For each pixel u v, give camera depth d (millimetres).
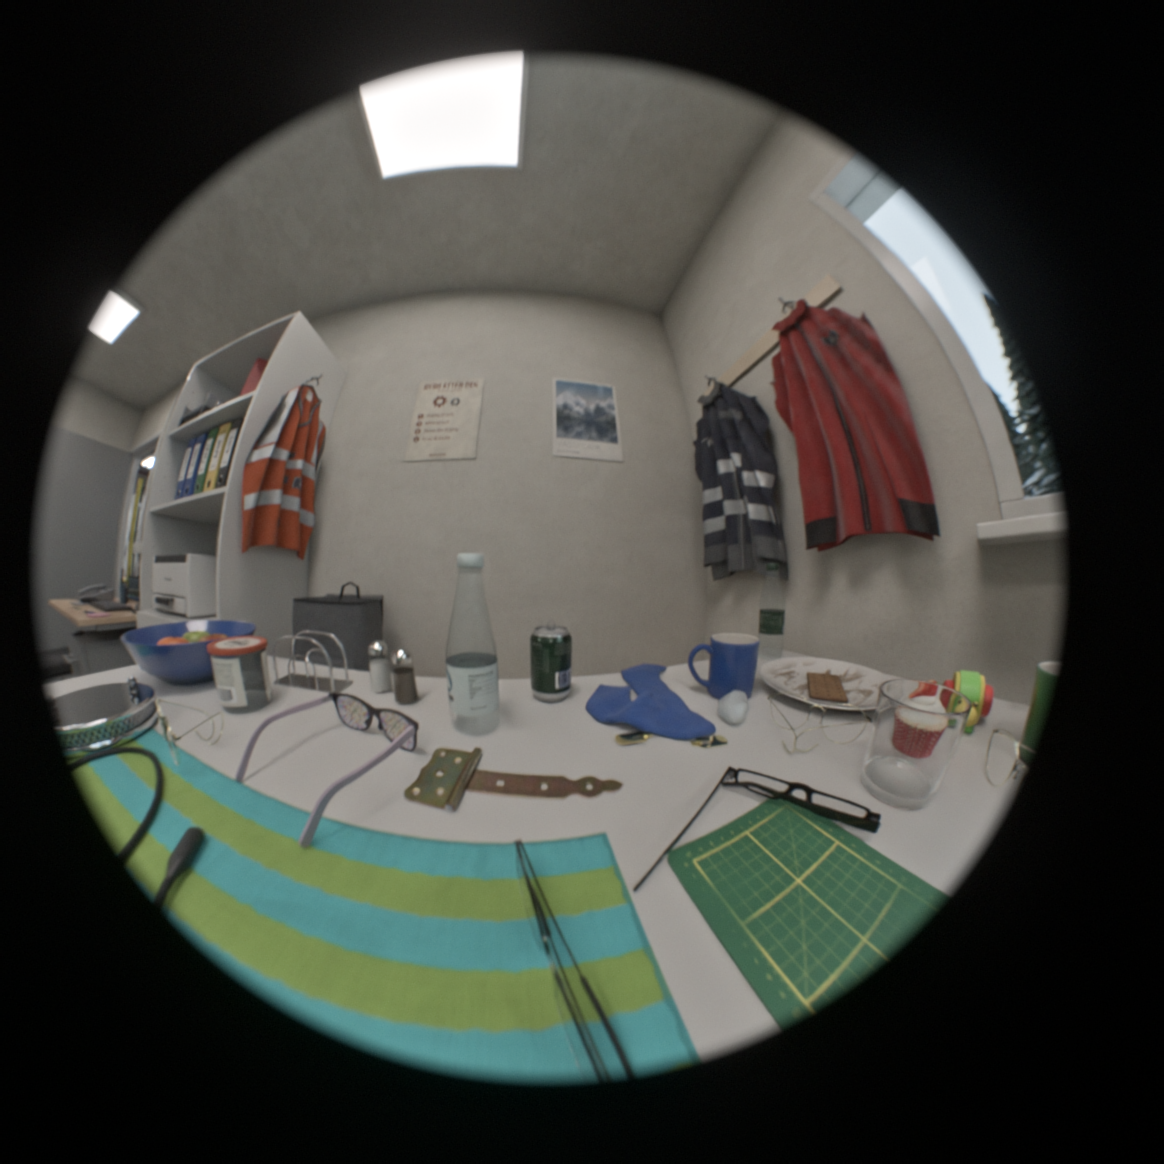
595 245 677
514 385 923
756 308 481
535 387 934
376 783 154
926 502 175
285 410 507
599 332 993
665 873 86
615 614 929
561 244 682
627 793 166
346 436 825
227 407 407
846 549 400
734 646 298
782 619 424
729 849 88
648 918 59
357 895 55
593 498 939
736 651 296
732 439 680
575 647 905
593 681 432
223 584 401
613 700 327
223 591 400
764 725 221
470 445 887
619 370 990
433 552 859
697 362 874
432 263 716
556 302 977
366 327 844
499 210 494
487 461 896
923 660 190
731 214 337
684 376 992
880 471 252
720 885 66
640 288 901
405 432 860
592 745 243
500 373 919
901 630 250
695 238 538
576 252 724
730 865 76
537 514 910
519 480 908
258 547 534
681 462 1000
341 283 658
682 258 664
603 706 315
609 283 896
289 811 90
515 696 372
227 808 61
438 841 111
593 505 937
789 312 370
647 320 1042
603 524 939
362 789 142
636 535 954
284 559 655
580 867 99
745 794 133
